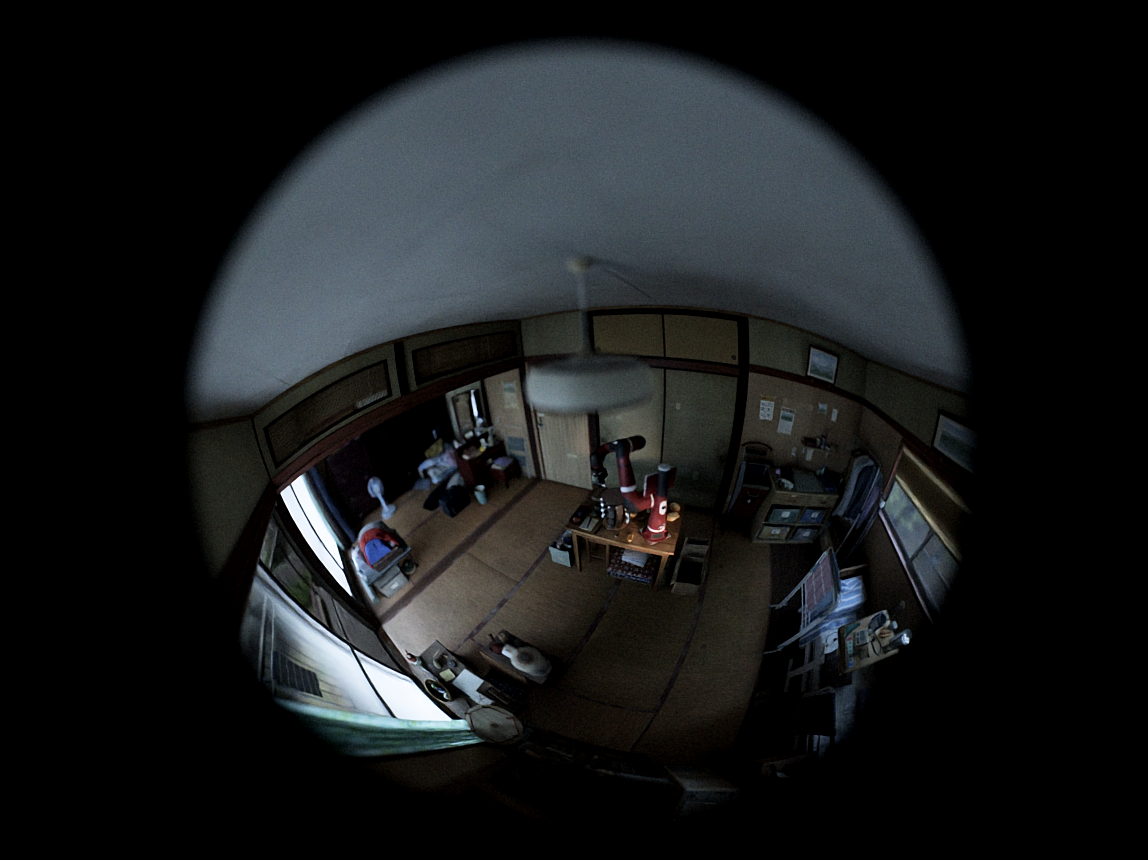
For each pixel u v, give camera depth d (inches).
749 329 69.21
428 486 147.75
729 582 67.53
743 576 67.44
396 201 3.48
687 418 98.10
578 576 85.08
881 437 24.95
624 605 70.15
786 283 18.23
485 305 53.95
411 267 14.68
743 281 26.85
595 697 34.30
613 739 15.38
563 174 6.65
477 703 21.69
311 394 29.57
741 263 18.82
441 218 8.38
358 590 52.98
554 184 7.85
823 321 26.84
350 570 61.86
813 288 13.65
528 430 141.06
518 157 4.10
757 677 20.52
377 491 106.36
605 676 42.55
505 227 13.70
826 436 62.20
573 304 81.26
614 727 20.68
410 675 25.87
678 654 45.45
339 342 23.84
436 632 51.91
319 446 34.41
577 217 13.69
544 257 24.83
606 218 13.95
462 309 50.69
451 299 36.36
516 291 44.68
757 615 47.06
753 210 5.90
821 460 66.80
